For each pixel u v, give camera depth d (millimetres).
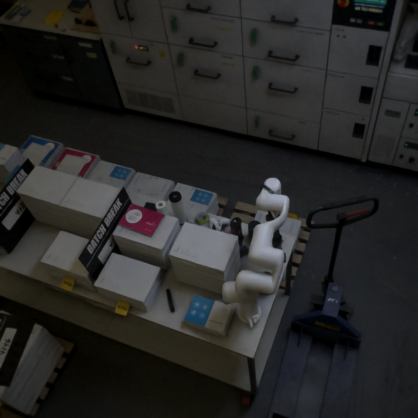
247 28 3450
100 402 3216
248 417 3065
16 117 4985
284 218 2064
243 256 2740
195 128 4621
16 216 2914
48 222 3000
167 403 3167
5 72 5455
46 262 2657
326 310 2979
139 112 4764
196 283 2626
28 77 4932
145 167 4396
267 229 2026
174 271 2605
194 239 2501
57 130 4806
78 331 3528
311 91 3671
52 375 3213
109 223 2652
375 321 3342
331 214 3892
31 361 2979
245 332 2478
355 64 3340
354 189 4012
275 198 2098
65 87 4823
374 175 4074
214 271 2421
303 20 3230
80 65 4471
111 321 3330
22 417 3074
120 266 2640
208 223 2771
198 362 3101
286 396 3044
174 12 3587
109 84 4524
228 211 4014
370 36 3134
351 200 2473
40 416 3203
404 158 3857
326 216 3885
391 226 3769
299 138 4115
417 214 3808
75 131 4771
